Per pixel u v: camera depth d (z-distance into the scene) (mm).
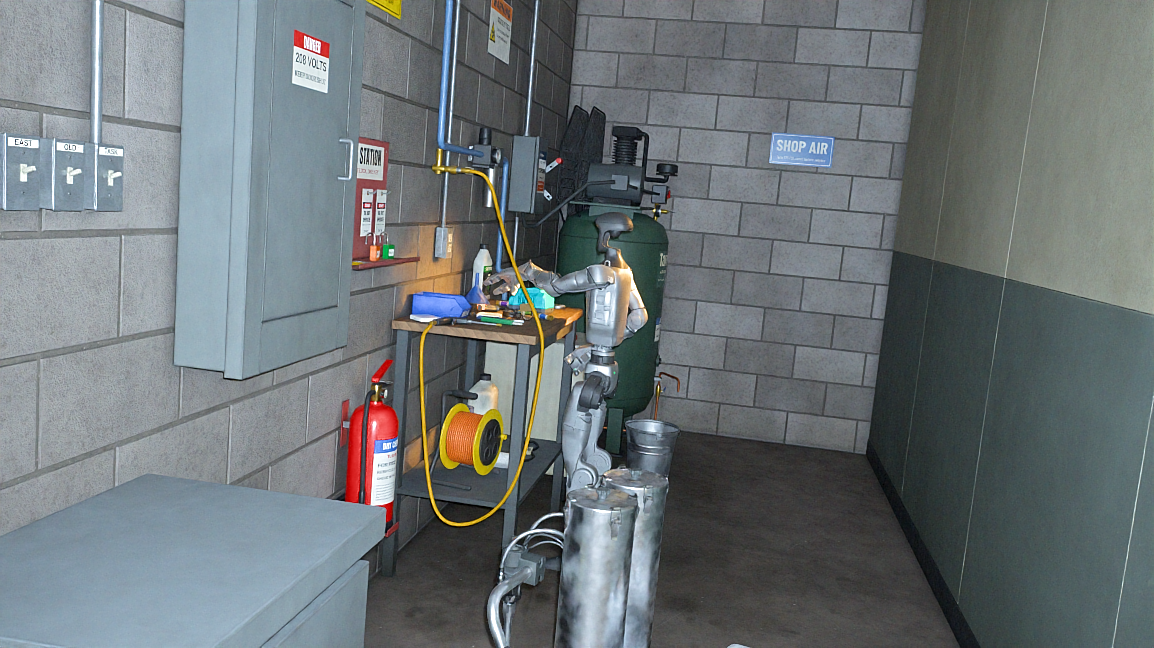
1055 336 2566
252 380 2315
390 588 3214
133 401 1865
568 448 3434
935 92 4740
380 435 2812
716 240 5673
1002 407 2982
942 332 3955
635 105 5667
